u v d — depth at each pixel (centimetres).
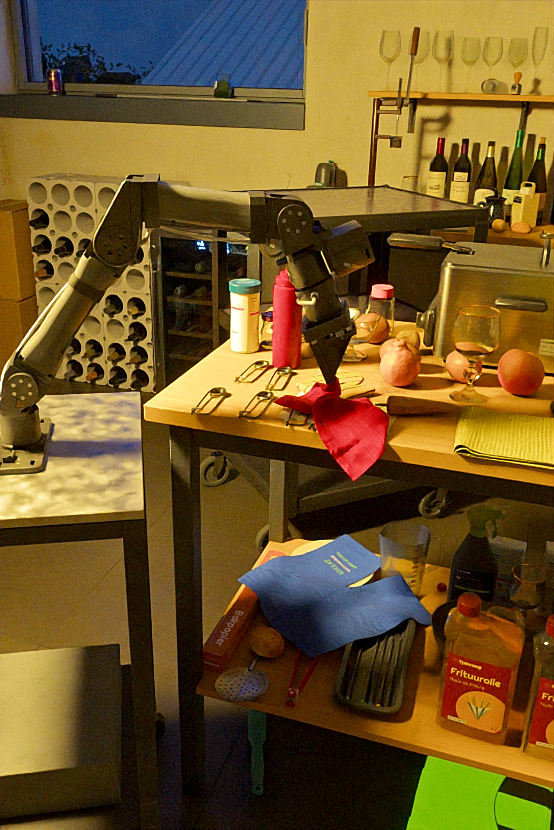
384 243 286.3
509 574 175.8
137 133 354.7
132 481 115.0
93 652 158.6
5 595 227.5
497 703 137.3
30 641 209.3
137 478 115.9
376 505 280.5
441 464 115.7
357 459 117.8
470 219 231.0
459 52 301.3
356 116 321.9
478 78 302.5
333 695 151.9
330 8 310.0
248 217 110.8
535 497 116.6
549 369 143.3
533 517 275.2
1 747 135.8
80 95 380.3
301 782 169.3
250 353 153.6
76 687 149.5
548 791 167.8
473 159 313.8
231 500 281.5
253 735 173.1
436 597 181.5
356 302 279.4
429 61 305.8
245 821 160.1
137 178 110.9
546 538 262.6
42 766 132.3
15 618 218.0
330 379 123.7
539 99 280.7
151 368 373.7
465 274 141.7
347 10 308.3
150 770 126.6
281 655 162.1
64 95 373.6
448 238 283.5
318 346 121.7
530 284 138.7
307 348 150.3
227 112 336.2
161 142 352.6
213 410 126.6
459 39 299.7
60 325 114.8
